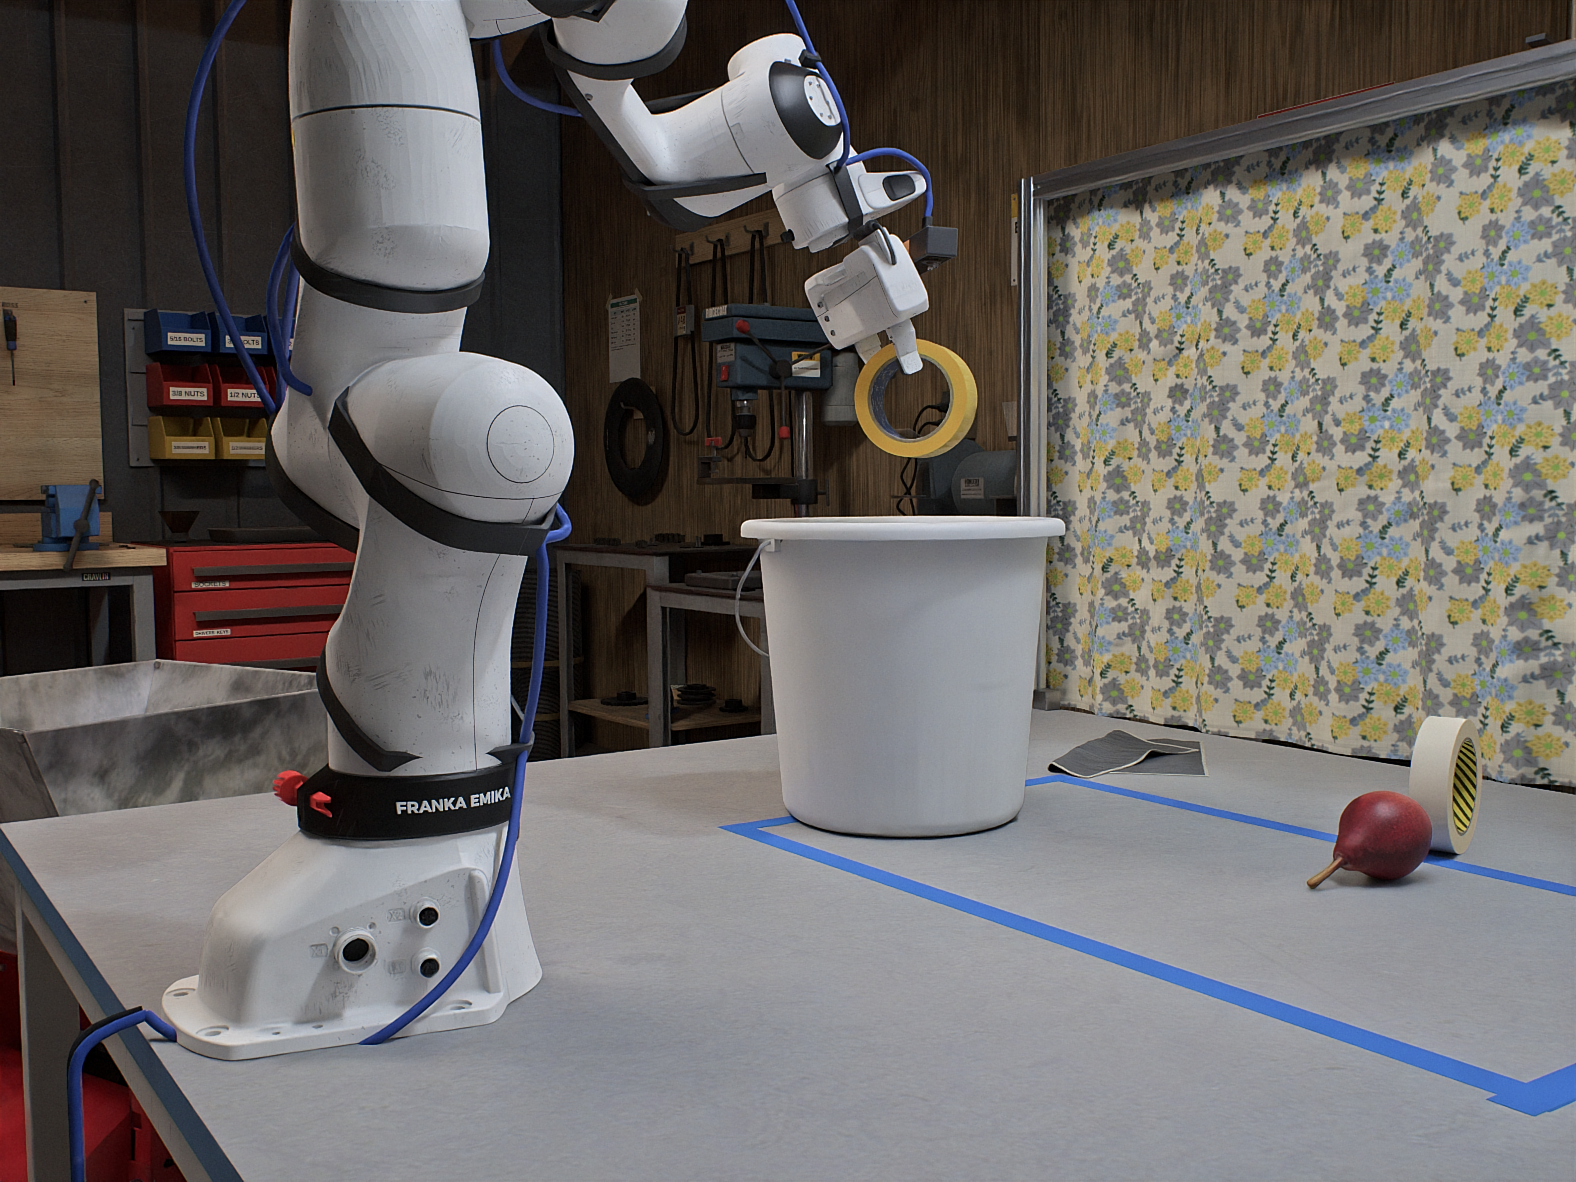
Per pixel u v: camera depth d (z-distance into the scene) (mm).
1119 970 968
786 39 1352
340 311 902
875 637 1300
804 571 1324
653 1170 689
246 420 4834
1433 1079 787
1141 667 2002
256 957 848
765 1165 693
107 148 4598
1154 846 1298
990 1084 785
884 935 1047
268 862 908
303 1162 700
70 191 4541
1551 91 1510
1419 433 1650
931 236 1368
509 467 833
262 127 4852
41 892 1196
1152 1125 733
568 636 4655
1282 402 1802
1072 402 2086
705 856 1275
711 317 3785
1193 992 925
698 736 4828
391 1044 848
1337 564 1730
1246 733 1855
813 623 1326
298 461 930
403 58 861
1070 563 2104
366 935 856
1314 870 1214
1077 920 1080
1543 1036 847
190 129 985
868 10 3947
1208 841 1315
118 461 4662
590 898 1147
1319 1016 881
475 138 903
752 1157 702
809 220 1372
